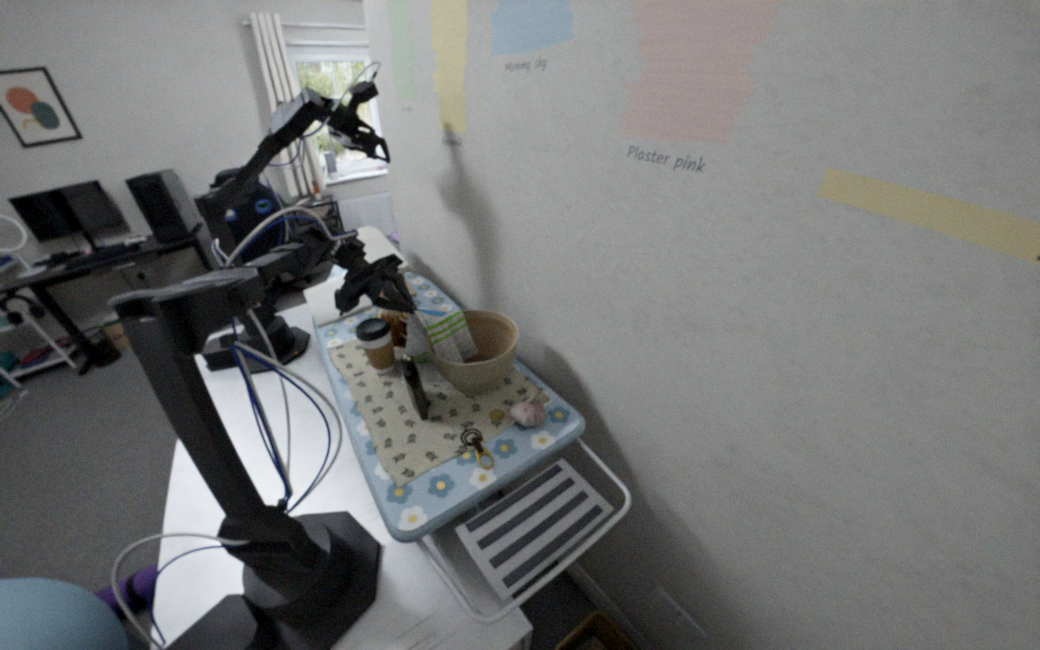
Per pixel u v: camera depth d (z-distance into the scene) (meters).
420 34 0.608
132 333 0.211
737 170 0.275
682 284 0.373
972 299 0.169
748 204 0.279
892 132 0.175
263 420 0.290
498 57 0.459
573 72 0.370
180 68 1.694
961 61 0.133
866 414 0.250
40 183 1.469
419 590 0.409
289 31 1.975
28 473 1.118
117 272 1.969
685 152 0.308
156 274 2.157
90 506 1.055
